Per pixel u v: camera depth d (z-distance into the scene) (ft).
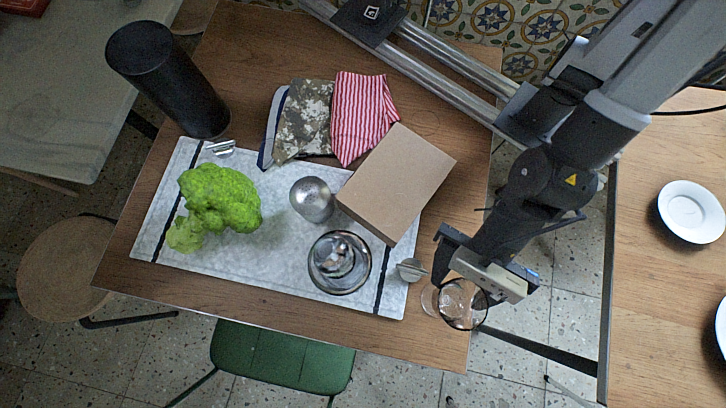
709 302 1.751
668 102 2.118
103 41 2.275
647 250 1.834
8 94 2.146
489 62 2.209
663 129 2.060
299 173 1.951
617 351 1.679
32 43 2.268
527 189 1.064
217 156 1.959
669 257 1.822
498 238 1.207
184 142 2.011
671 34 0.759
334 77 2.171
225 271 1.781
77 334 3.954
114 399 3.750
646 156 2.005
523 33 3.839
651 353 1.677
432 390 3.783
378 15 2.073
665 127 2.064
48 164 1.999
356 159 1.995
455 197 1.924
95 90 2.157
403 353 1.675
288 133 1.920
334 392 2.500
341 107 1.944
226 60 2.209
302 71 2.184
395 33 2.267
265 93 2.133
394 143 1.717
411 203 1.620
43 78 2.184
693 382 1.638
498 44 4.079
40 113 2.105
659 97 0.829
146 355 3.887
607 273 1.829
